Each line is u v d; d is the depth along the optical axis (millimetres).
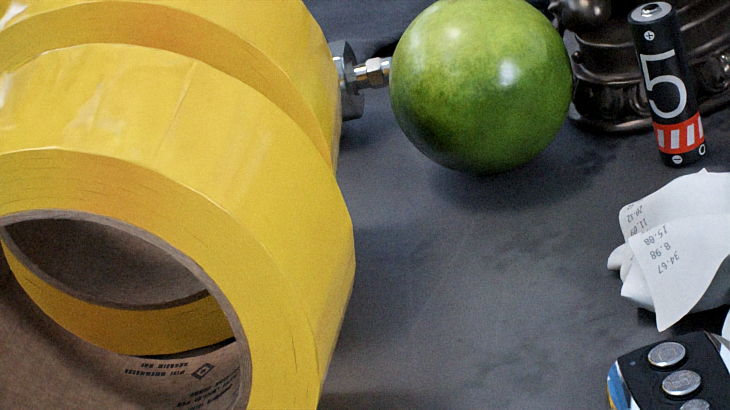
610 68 584
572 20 586
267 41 505
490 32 554
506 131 557
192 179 425
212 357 505
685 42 579
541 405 479
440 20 561
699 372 453
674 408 444
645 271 492
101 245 562
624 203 551
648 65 543
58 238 552
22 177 428
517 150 564
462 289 536
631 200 551
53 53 465
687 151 556
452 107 554
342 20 712
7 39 499
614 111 584
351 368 518
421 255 558
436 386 499
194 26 495
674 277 485
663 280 487
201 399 488
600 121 589
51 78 452
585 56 590
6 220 434
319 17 718
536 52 557
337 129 541
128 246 565
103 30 496
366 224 583
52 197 429
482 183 584
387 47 689
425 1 705
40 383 492
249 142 447
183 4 495
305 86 511
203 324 543
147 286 547
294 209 447
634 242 494
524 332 509
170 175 422
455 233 563
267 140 453
